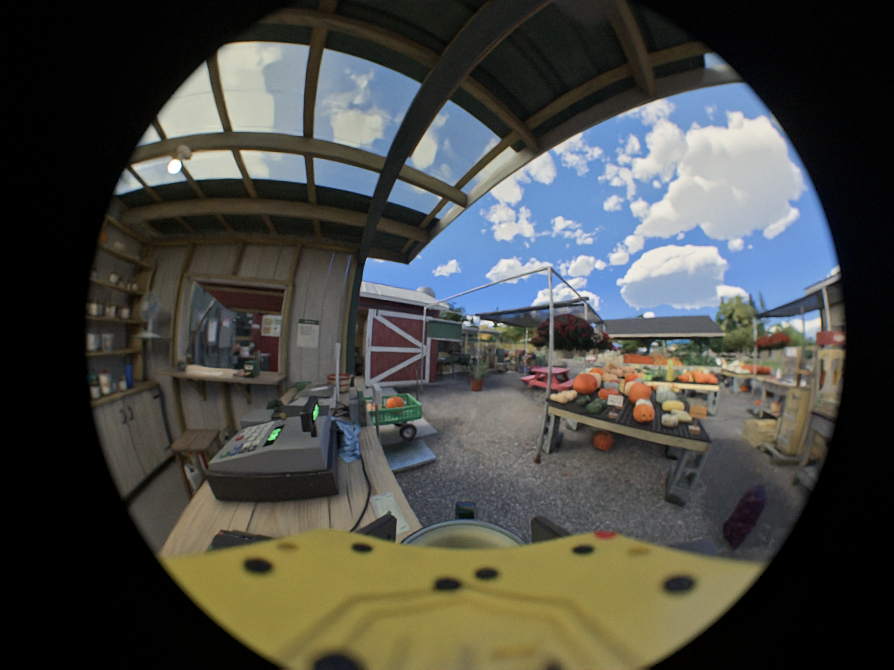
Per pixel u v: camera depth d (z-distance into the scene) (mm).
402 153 481
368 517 283
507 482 1358
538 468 1531
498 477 1437
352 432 663
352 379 1505
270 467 225
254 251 869
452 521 66
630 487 910
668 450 1076
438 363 10600
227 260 686
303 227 1126
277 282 1027
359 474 442
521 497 1133
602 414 1420
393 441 1987
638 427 1009
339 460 482
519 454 1845
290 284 1111
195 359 723
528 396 4486
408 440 2082
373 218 908
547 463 1606
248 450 202
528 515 924
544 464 1591
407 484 1260
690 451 564
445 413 3196
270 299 1240
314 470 305
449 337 4891
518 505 1046
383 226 1284
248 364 778
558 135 468
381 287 5733
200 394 467
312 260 1276
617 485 998
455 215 1194
